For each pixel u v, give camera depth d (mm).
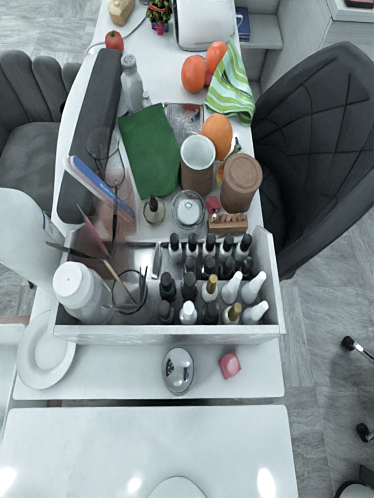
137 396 392
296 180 839
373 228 1415
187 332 314
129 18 770
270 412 390
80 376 400
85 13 2100
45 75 880
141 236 496
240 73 678
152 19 708
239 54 723
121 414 382
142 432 375
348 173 598
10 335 613
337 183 630
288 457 369
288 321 1206
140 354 415
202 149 515
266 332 317
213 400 683
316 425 1048
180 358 305
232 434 377
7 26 1999
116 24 757
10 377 670
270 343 428
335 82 644
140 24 761
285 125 814
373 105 566
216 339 359
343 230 521
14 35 1958
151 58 703
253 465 364
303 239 584
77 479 351
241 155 475
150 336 329
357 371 1132
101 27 748
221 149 506
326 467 996
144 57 703
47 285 376
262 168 951
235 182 451
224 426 381
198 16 661
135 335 321
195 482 354
